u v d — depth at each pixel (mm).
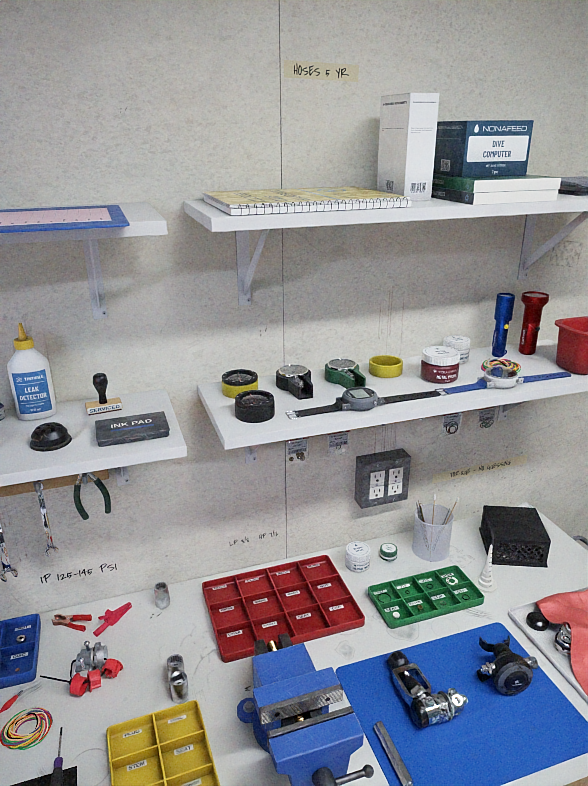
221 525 1305
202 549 1313
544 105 1175
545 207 982
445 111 1116
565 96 1182
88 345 1069
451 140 1006
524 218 1257
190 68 957
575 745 964
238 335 1152
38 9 867
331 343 1223
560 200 989
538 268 1316
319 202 874
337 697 919
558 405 1490
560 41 1136
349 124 1069
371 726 997
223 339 1146
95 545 1225
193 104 977
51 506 1162
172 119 976
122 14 901
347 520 1413
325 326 1204
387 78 1060
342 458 1341
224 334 1143
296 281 1149
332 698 916
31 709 1020
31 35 876
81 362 1077
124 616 1231
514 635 1178
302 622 1207
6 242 751
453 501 1500
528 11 1095
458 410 1084
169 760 944
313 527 1389
